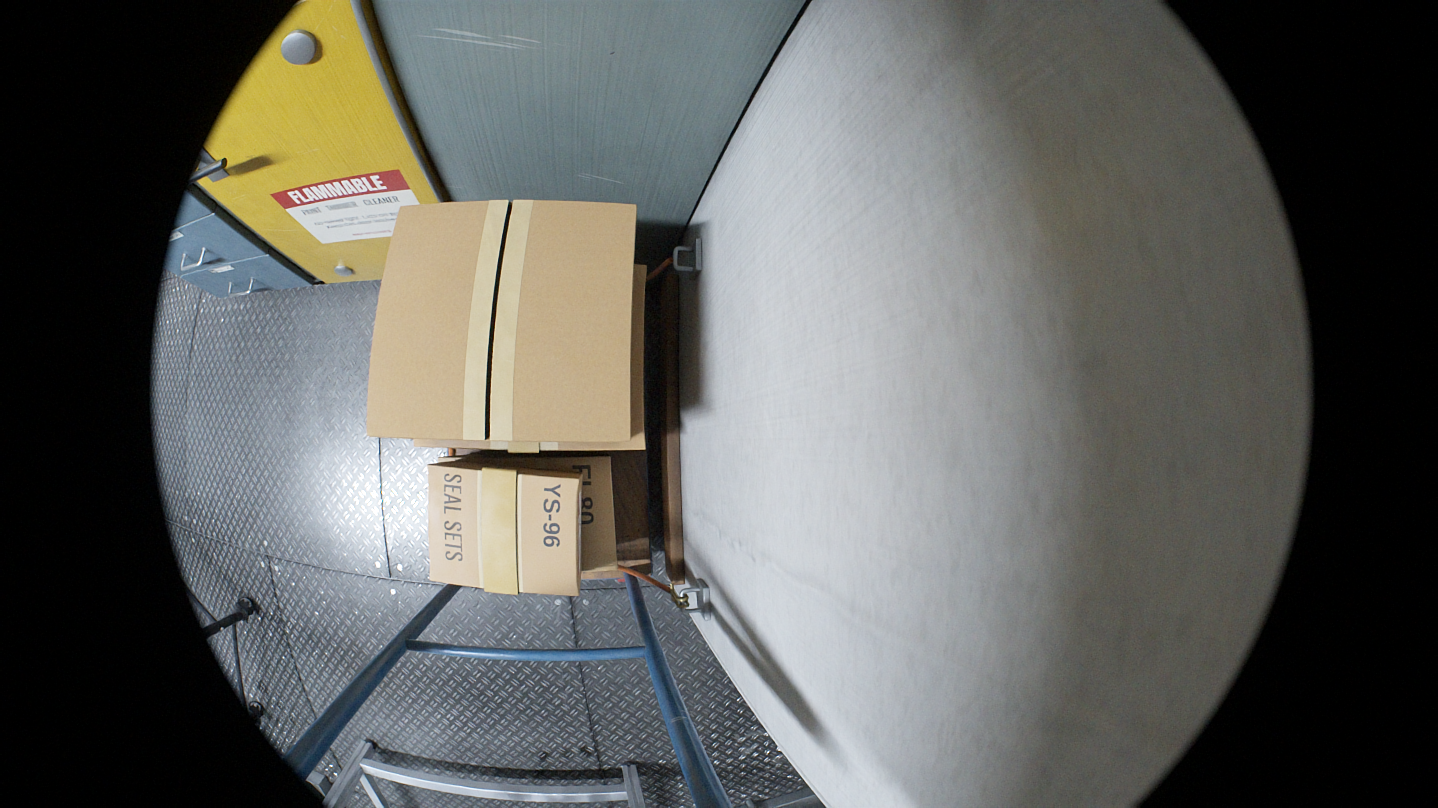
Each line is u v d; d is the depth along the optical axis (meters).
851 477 0.261
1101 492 0.105
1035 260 0.133
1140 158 0.078
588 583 0.914
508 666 0.812
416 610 0.756
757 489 0.416
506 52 0.300
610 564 0.631
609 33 0.307
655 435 1.013
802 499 0.324
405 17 0.202
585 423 0.409
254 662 0.466
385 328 0.348
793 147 0.336
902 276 0.214
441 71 0.295
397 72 0.268
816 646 0.287
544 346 0.405
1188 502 0.070
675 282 0.823
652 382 1.026
